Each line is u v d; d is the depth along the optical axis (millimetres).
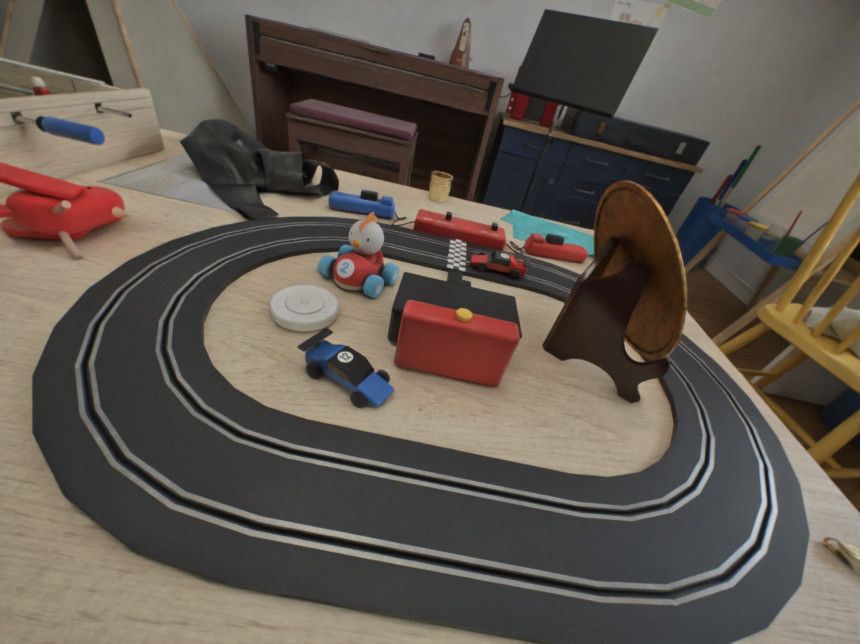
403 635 207
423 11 2023
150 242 470
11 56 1592
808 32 1910
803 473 374
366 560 226
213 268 443
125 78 1609
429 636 209
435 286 430
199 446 262
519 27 2023
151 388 292
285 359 356
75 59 1907
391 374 369
